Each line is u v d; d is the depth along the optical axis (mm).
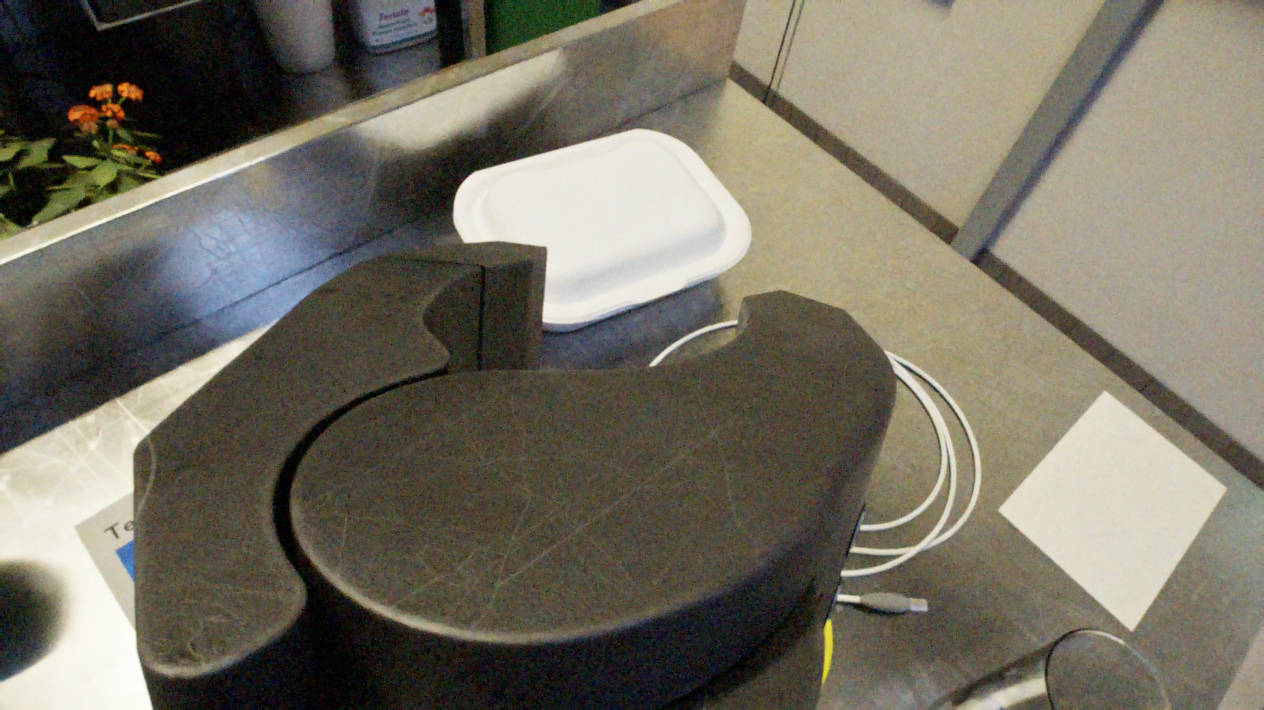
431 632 55
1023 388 540
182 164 1537
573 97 587
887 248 606
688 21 617
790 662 73
